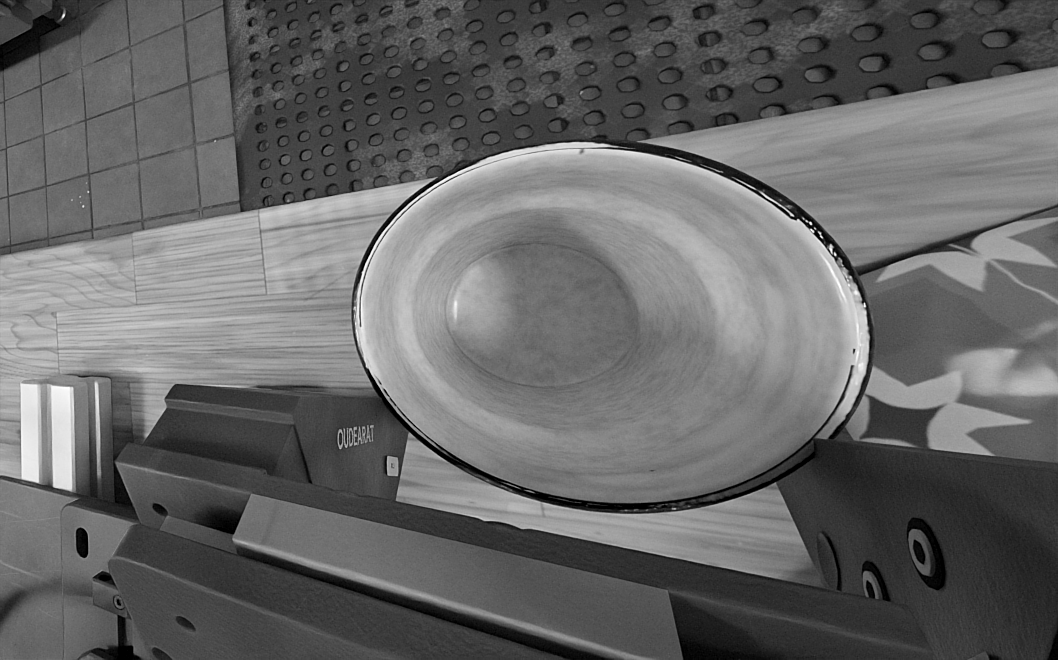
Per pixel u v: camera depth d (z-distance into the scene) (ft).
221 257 0.933
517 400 0.569
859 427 0.481
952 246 0.479
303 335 0.839
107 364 1.070
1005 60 2.038
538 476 0.396
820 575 0.317
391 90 3.372
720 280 0.413
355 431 0.385
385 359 0.468
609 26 2.735
